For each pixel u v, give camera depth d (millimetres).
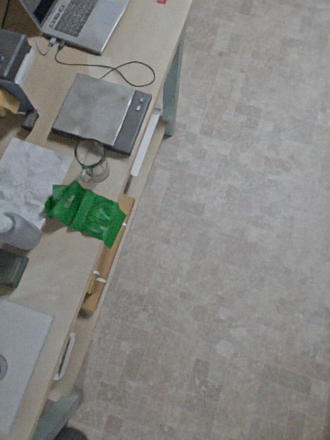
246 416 1596
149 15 1116
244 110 2045
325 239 1831
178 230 1840
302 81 2103
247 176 1928
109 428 1580
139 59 1068
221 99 2065
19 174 960
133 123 972
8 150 980
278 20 2230
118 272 1777
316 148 1978
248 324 1709
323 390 1629
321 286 1762
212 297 1745
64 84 1042
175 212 1868
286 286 1762
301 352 1675
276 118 2031
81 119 966
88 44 1062
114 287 1756
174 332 1697
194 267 1786
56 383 1495
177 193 1898
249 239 1829
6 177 957
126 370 1648
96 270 1499
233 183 1916
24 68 1016
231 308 1730
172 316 1718
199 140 1989
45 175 959
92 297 1532
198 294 1748
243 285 1762
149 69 1058
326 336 1696
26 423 790
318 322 1714
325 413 1602
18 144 985
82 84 998
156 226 1846
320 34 2201
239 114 2038
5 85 878
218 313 1723
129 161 973
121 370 1648
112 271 1630
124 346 1678
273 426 1586
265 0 2276
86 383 1632
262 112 2042
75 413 1596
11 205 934
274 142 1988
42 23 1069
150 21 1109
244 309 1729
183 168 1940
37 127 1001
